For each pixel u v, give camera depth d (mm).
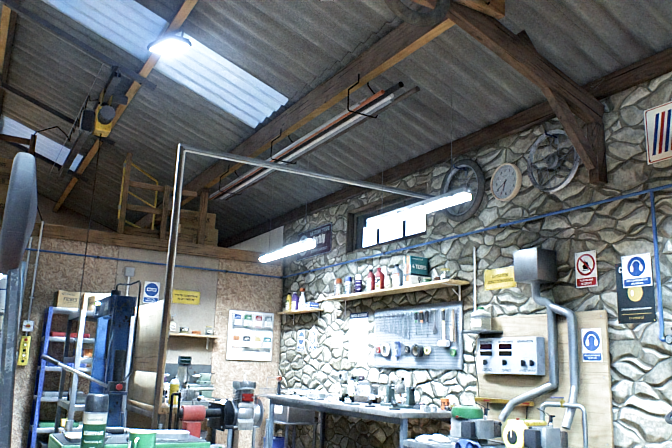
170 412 3385
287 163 6130
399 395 5811
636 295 3880
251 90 5996
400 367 5826
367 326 6431
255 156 6749
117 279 7279
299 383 7539
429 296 5641
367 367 6333
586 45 4095
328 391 6927
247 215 9054
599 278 4131
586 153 4134
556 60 4357
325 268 7390
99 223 12262
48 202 11811
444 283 5212
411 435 5576
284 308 8194
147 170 8793
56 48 6532
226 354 7757
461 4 3751
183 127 7249
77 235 7115
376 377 6172
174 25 5128
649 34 3843
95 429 1813
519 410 4510
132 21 5577
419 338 5645
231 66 5736
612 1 3713
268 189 7938
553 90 4075
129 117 7383
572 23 4006
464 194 4384
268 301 8176
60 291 6621
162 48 5219
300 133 6407
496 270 4953
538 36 4154
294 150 5730
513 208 4899
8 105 8352
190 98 6588
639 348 3813
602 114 4262
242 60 5596
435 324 5481
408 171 6100
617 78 4160
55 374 6781
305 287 7764
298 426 7406
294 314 7918
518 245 4797
